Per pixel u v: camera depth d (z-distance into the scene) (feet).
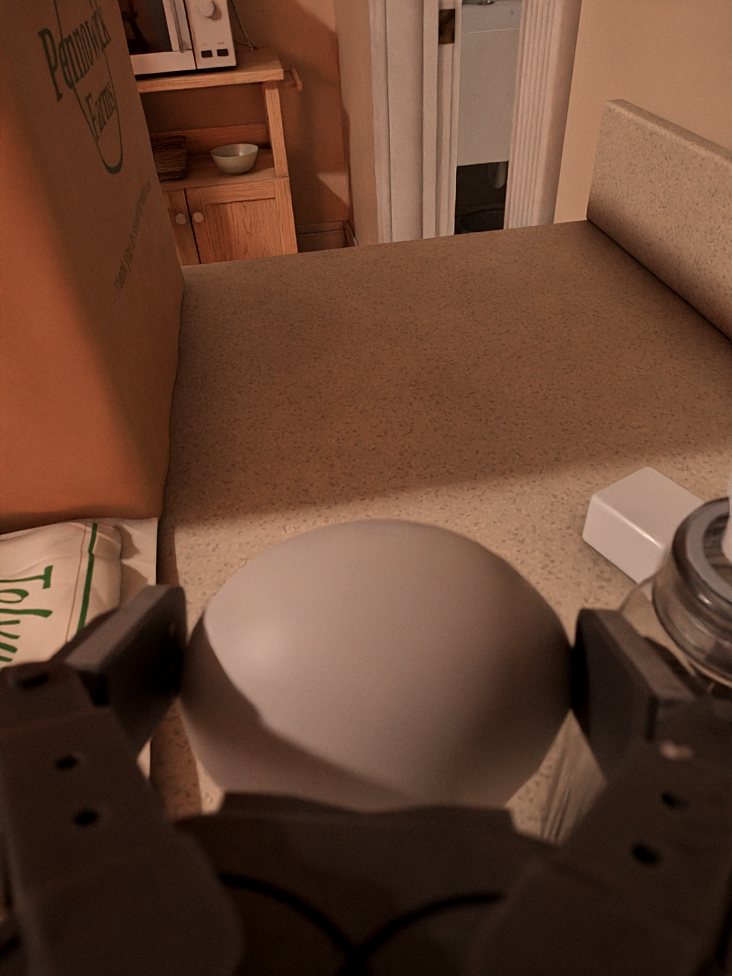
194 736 0.394
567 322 1.613
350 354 1.554
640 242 1.807
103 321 0.982
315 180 8.411
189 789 0.805
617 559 1.014
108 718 0.240
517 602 0.399
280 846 0.209
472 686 0.359
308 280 1.870
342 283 1.844
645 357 1.477
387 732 0.347
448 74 5.116
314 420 1.364
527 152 2.507
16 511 1.078
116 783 0.205
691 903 0.169
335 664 0.353
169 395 1.411
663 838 0.191
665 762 0.228
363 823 0.222
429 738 0.350
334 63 7.635
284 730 0.353
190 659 0.403
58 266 0.847
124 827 0.187
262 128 7.806
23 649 0.861
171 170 7.077
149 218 1.485
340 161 8.315
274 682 0.358
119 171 1.235
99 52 1.207
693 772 0.223
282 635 0.365
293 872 0.199
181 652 0.440
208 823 0.218
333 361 1.535
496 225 8.343
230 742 0.368
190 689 0.394
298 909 0.186
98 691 0.325
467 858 0.208
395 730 0.347
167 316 1.515
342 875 0.199
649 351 1.495
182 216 6.977
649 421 1.302
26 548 1.004
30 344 0.904
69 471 1.047
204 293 1.843
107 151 1.178
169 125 7.766
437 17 4.835
